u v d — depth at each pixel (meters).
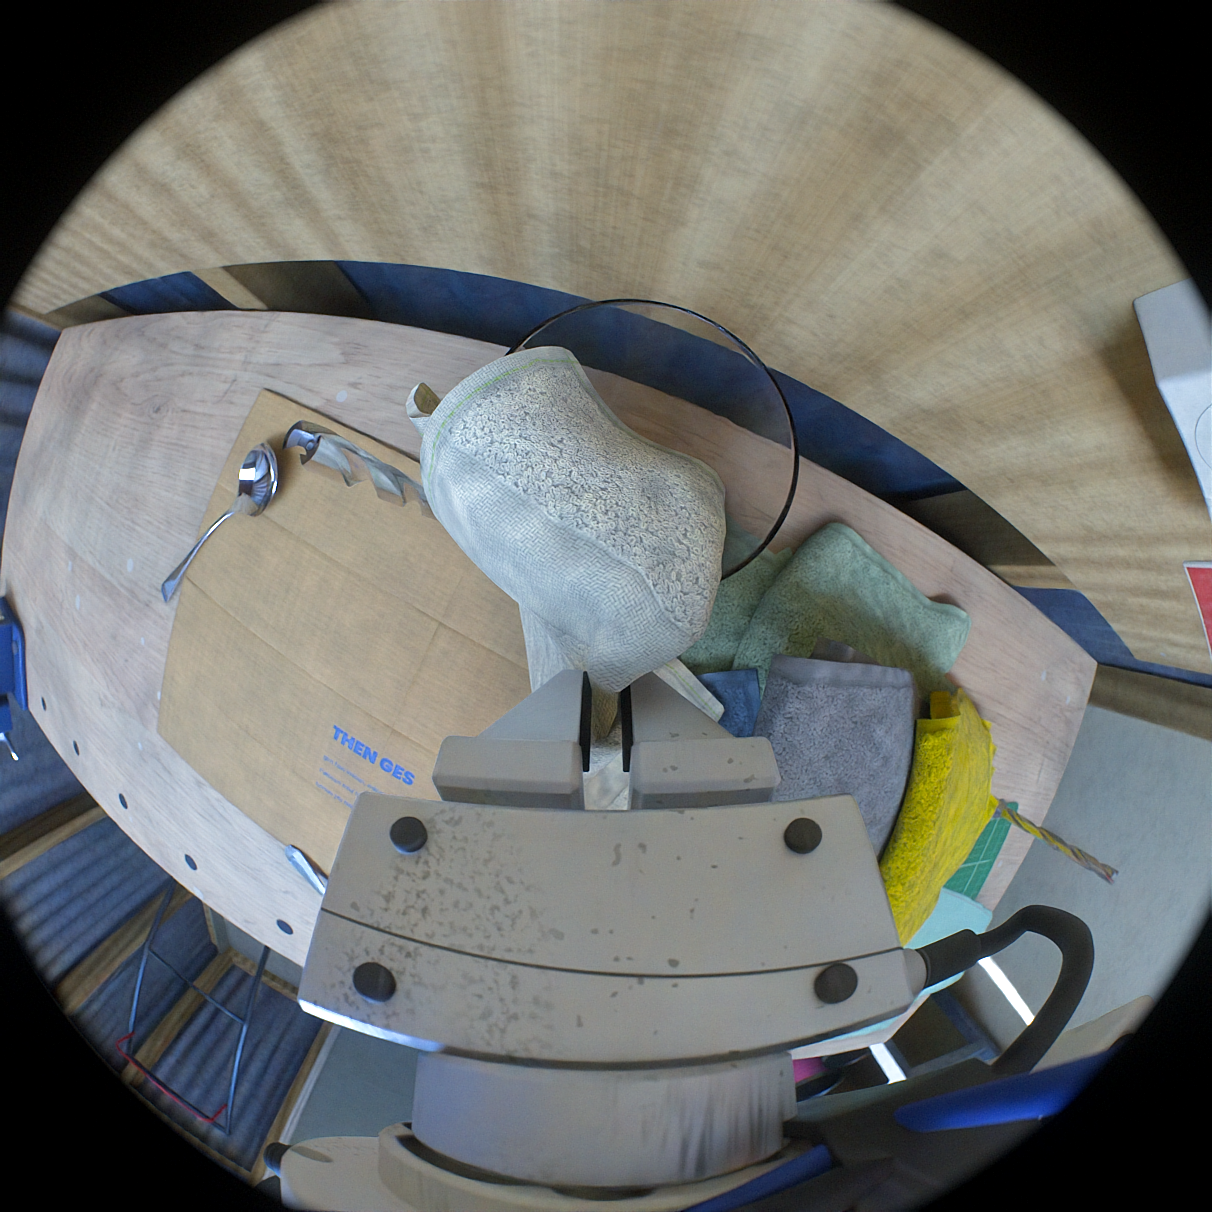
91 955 0.344
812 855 0.059
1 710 0.176
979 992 0.461
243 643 0.250
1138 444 0.074
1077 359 0.072
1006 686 0.288
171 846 0.260
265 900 0.269
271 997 1.098
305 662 0.254
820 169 0.070
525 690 0.263
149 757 0.254
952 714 0.205
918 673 0.257
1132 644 0.211
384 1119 0.763
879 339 0.133
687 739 0.088
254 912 0.269
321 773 0.260
